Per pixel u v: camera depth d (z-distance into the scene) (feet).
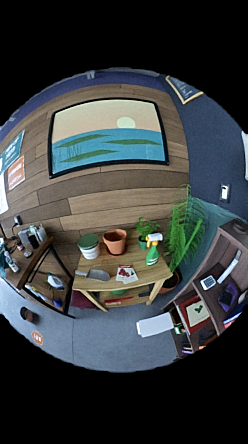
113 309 2.431
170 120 1.273
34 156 1.308
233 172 0.604
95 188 1.977
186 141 1.554
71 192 1.933
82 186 1.917
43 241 1.992
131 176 1.953
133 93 0.772
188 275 2.307
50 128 1.015
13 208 1.705
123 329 1.606
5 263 0.678
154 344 0.787
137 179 1.994
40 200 1.859
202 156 1.289
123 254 1.978
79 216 2.200
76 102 0.779
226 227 0.616
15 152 0.927
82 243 1.884
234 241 0.417
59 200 1.959
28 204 1.813
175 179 2.056
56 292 2.255
